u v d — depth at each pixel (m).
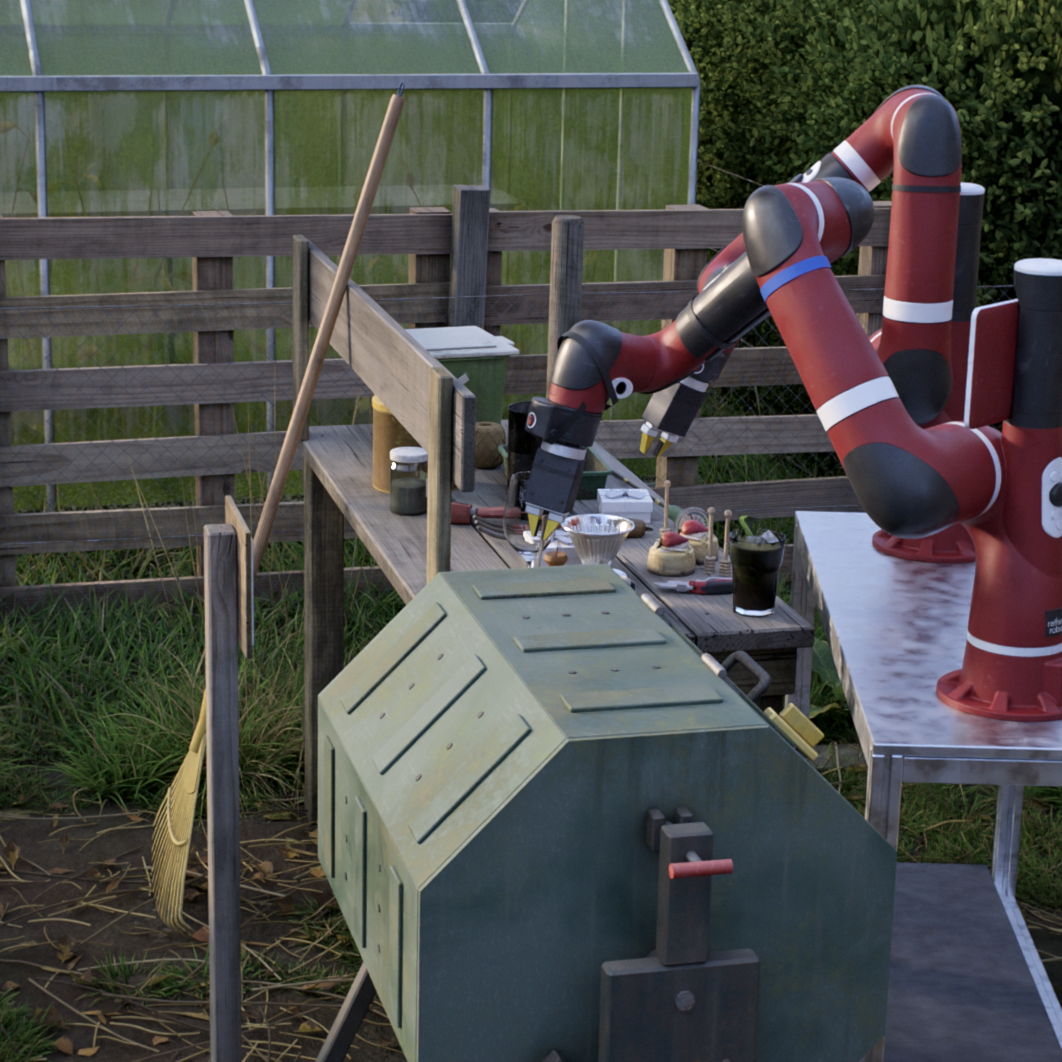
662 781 2.665
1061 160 6.689
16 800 5.218
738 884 2.721
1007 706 3.389
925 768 3.291
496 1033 2.695
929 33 6.951
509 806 2.627
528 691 2.775
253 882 4.849
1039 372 3.315
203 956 4.555
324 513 4.993
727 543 4.091
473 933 2.656
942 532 4.133
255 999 4.392
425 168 14.473
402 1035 2.754
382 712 3.026
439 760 2.816
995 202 6.793
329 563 5.023
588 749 2.633
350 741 3.034
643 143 9.715
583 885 2.674
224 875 3.573
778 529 7.164
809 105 7.853
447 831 2.677
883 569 4.070
